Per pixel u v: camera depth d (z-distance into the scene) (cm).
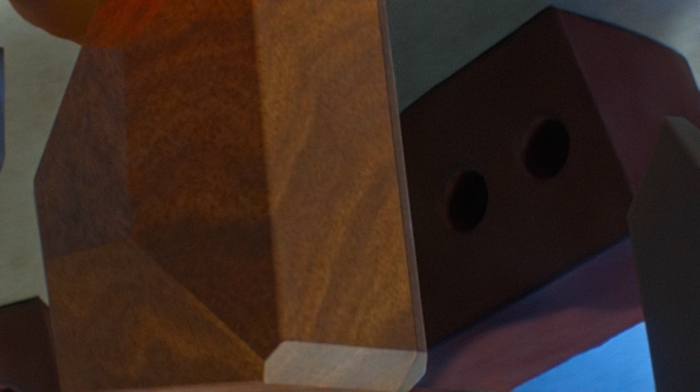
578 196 27.8
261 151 15.2
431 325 29.8
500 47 29.7
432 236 30.2
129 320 16.3
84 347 17.5
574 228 27.8
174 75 16.0
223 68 15.7
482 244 29.2
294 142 15.4
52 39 25.5
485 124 29.6
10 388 33.8
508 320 29.5
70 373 18.0
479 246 29.3
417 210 30.6
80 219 16.8
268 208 14.9
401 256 15.8
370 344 15.1
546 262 28.1
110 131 16.4
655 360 10.5
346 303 15.1
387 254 15.7
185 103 15.8
